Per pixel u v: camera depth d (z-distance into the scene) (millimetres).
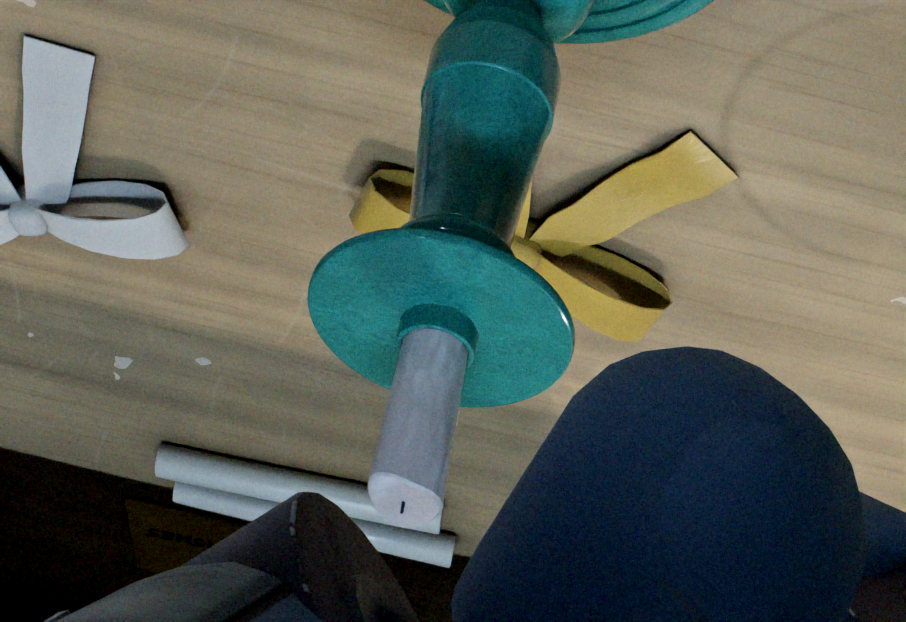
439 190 335
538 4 370
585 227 493
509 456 598
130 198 503
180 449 606
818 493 105
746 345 541
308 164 490
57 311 553
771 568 102
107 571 689
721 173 478
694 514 101
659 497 101
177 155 490
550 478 105
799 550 103
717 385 106
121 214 509
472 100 344
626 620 102
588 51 449
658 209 490
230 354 564
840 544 106
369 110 471
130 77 466
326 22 447
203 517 645
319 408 585
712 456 102
